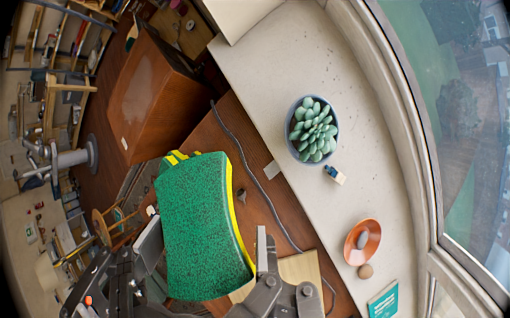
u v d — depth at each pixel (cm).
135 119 30.6
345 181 25.9
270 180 33.7
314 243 34.5
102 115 138.4
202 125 33.8
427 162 16.9
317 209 27.2
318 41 23.2
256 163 33.5
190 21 62.5
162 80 28.4
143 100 29.6
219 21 17.9
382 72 18.0
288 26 23.4
